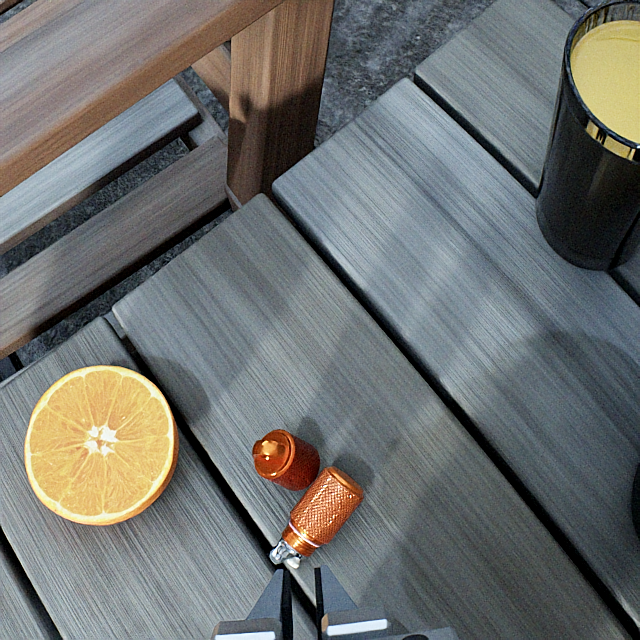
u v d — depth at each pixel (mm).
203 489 352
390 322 367
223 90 515
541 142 386
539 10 425
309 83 450
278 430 334
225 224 419
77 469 341
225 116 1114
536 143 386
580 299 339
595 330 329
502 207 376
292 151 491
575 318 336
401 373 352
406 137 412
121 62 363
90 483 336
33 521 366
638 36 286
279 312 386
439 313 360
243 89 460
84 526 358
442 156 400
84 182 622
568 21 416
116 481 333
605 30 293
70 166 634
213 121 636
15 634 338
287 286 391
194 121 630
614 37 290
